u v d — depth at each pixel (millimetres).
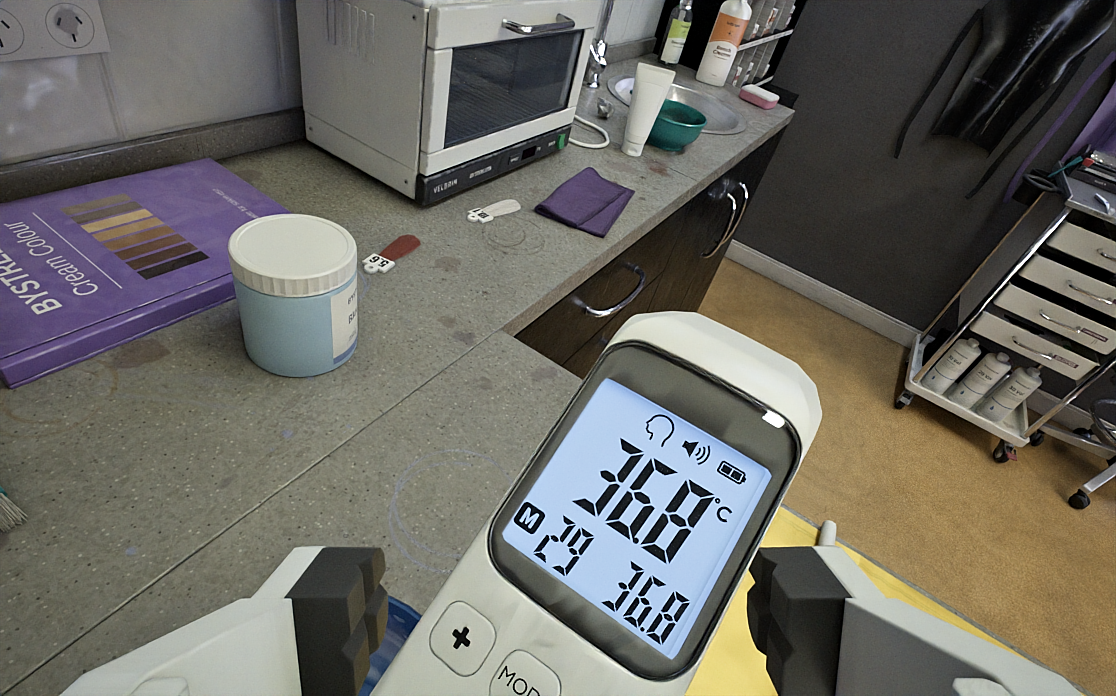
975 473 1985
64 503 369
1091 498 2024
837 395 2139
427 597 376
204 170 646
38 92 540
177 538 368
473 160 763
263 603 84
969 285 2129
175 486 393
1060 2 1754
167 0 589
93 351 454
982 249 2203
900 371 2355
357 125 713
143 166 640
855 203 2361
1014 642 1514
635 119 983
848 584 87
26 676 301
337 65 683
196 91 658
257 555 371
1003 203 2101
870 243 2403
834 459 1880
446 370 531
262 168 719
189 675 73
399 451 454
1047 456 2149
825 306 2614
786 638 86
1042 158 1985
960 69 1989
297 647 87
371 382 500
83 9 529
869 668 82
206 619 80
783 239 2586
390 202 726
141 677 68
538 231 755
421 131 664
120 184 593
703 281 1704
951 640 74
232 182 641
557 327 759
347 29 647
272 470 418
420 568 389
